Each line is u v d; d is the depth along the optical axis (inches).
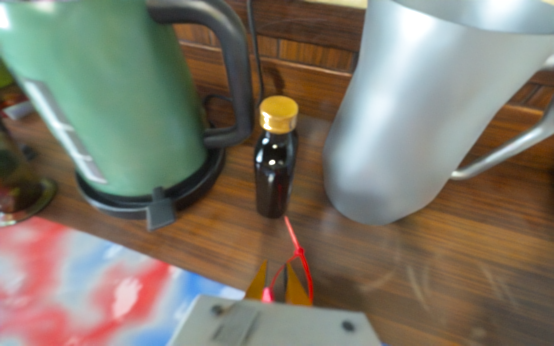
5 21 5.68
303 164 13.44
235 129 10.47
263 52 14.37
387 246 10.51
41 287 8.77
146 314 8.38
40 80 6.65
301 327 4.30
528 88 11.68
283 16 12.34
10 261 9.31
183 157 10.12
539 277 9.95
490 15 7.45
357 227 11.04
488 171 13.80
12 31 5.82
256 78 15.33
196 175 11.28
